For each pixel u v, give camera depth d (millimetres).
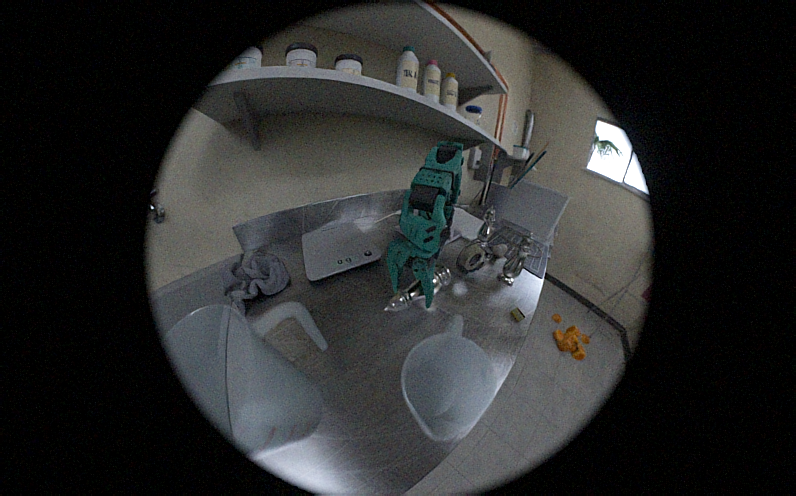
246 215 302
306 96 182
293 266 304
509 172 1338
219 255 281
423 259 198
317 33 134
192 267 224
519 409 522
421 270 198
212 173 192
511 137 1009
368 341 190
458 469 310
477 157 759
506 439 393
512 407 545
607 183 675
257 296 221
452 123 382
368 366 161
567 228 1197
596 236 922
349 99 232
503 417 508
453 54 244
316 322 204
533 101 913
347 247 348
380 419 110
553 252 1412
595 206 859
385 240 419
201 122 114
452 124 393
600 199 791
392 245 217
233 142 195
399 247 204
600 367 518
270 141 255
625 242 640
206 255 251
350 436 91
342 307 233
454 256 374
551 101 765
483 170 831
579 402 396
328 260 304
